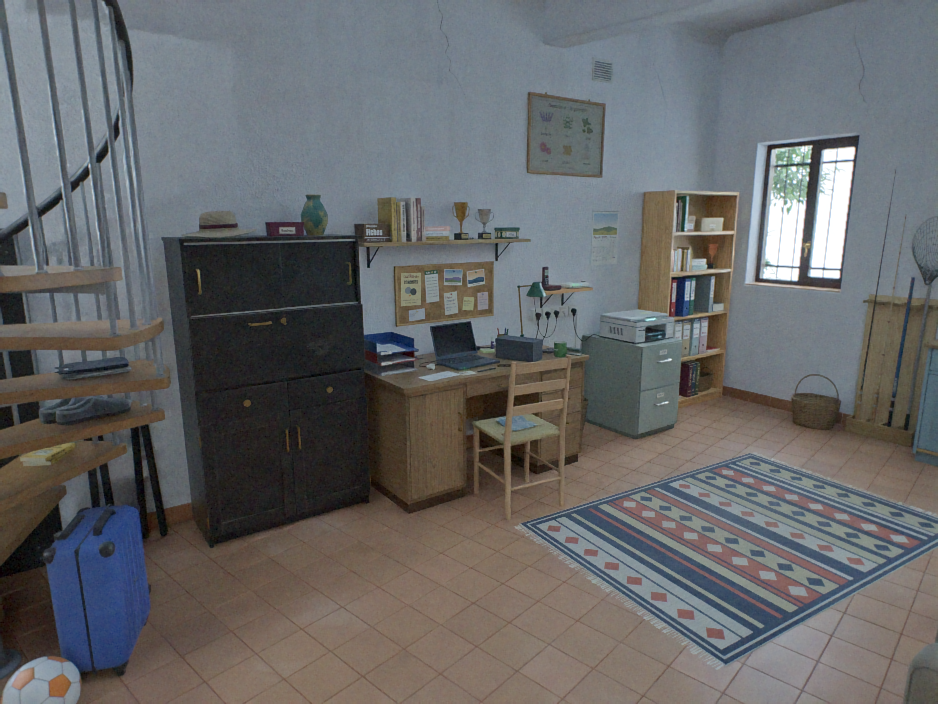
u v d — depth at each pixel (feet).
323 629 8.329
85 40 9.372
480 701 7.076
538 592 9.125
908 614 8.598
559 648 7.932
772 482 12.869
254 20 10.665
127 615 7.464
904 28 14.332
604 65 15.409
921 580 9.402
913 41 14.224
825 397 16.637
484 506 11.877
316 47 11.336
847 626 8.340
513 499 12.168
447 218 13.554
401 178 12.758
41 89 9.171
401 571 9.691
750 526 11.033
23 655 7.874
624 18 12.772
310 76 11.362
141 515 10.653
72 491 10.289
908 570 9.658
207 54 10.340
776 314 17.626
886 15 14.586
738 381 18.849
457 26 12.906
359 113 12.012
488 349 13.942
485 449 12.344
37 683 6.508
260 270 10.121
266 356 10.328
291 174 11.463
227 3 10.384
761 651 7.864
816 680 7.367
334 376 11.097
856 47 15.170
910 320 14.841
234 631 8.299
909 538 10.599
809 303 16.842
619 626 8.355
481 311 14.452
